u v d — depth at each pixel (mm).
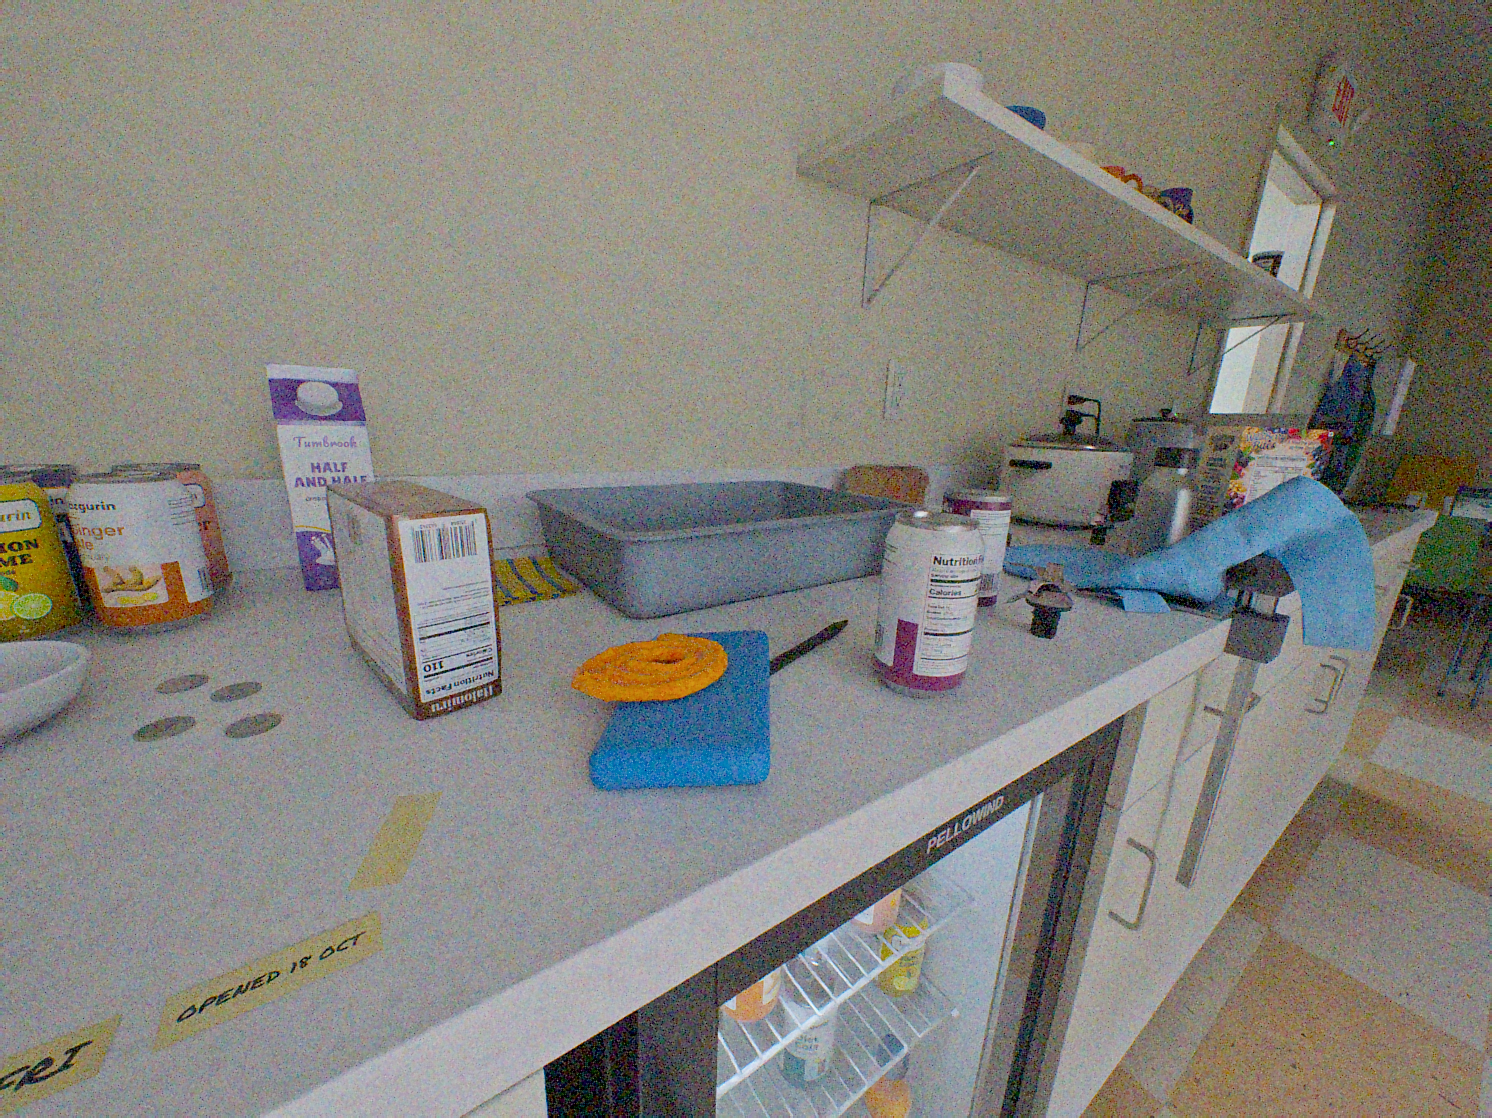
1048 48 1130
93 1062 151
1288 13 1705
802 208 890
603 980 197
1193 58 1454
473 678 337
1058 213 982
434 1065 166
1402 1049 1014
